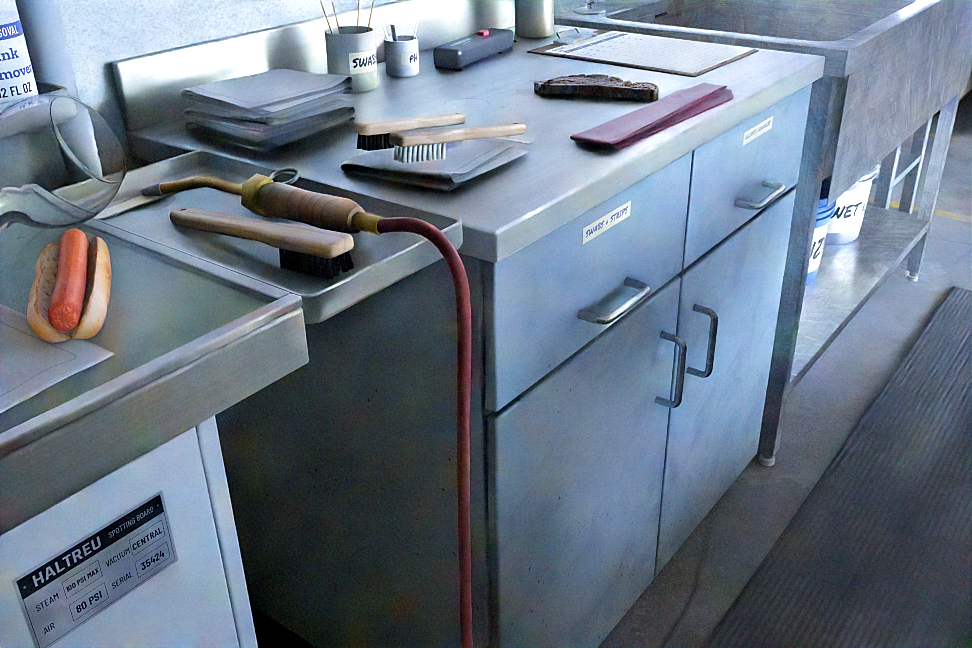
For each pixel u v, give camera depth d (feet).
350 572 4.325
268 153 3.654
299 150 3.682
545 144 3.696
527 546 3.789
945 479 6.435
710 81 4.558
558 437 3.745
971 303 8.770
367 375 3.652
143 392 1.863
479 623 3.847
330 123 3.913
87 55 3.761
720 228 4.557
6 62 2.782
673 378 4.609
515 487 3.563
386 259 2.363
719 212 4.488
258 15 4.381
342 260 2.402
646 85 4.332
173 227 2.771
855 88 5.528
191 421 1.985
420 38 5.243
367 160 3.416
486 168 3.361
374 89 4.532
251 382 2.096
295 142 3.778
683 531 5.407
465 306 2.490
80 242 2.146
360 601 4.373
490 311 3.113
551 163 3.485
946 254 9.810
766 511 6.193
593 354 3.795
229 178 3.152
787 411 7.242
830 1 6.962
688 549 5.881
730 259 4.791
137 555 2.133
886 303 8.836
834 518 6.094
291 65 4.548
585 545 4.278
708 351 4.592
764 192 4.930
